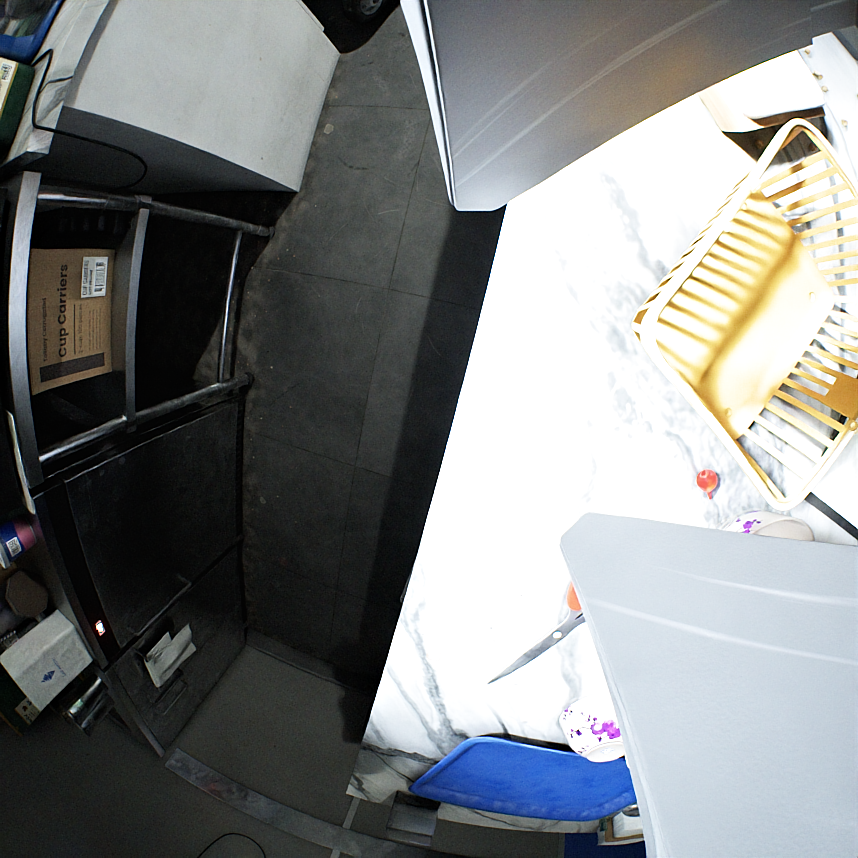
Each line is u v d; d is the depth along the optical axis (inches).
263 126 30.72
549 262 8.28
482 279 41.78
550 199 7.80
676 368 8.13
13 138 9.89
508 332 8.98
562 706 12.46
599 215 7.66
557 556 10.45
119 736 36.64
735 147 6.06
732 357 7.72
